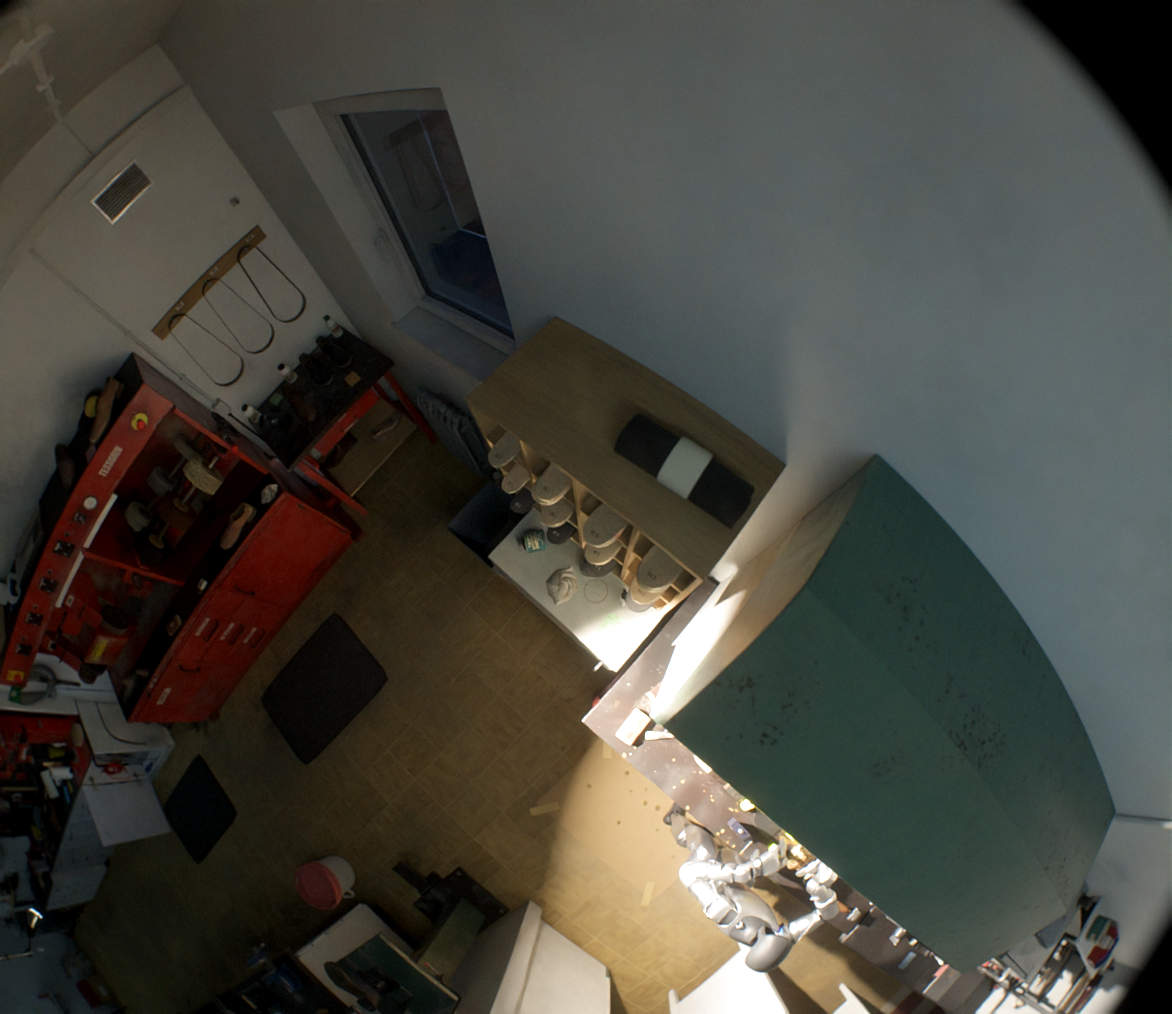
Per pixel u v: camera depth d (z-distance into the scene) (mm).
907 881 417
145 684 1821
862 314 362
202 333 1565
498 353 1542
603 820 2047
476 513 2225
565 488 907
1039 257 115
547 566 1539
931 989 548
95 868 2217
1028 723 331
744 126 267
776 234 368
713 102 262
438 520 2659
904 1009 1037
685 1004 1427
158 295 1255
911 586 447
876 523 480
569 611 1485
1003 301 186
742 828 1116
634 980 1712
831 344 437
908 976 732
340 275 1624
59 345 987
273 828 2321
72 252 790
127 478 1596
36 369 945
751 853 1144
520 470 1121
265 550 2046
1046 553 290
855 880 480
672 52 225
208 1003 1206
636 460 714
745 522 702
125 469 1316
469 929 1765
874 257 290
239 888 2227
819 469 645
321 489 2891
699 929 1751
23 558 1165
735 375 642
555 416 818
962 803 360
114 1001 1876
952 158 125
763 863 1005
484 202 679
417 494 2733
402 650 2489
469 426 2026
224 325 1632
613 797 2073
